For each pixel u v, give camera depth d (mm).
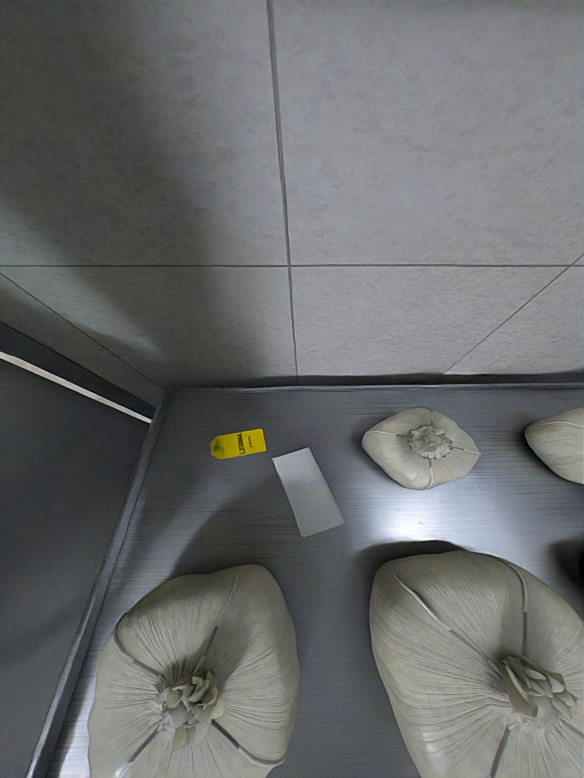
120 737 190
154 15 122
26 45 129
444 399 469
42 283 273
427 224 221
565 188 196
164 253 242
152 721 195
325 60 135
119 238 227
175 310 317
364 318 340
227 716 197
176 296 295
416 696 200
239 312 323
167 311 319
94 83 141
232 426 433
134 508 359
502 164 181
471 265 263
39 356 408
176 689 190
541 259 258
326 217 213
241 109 152
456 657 210
